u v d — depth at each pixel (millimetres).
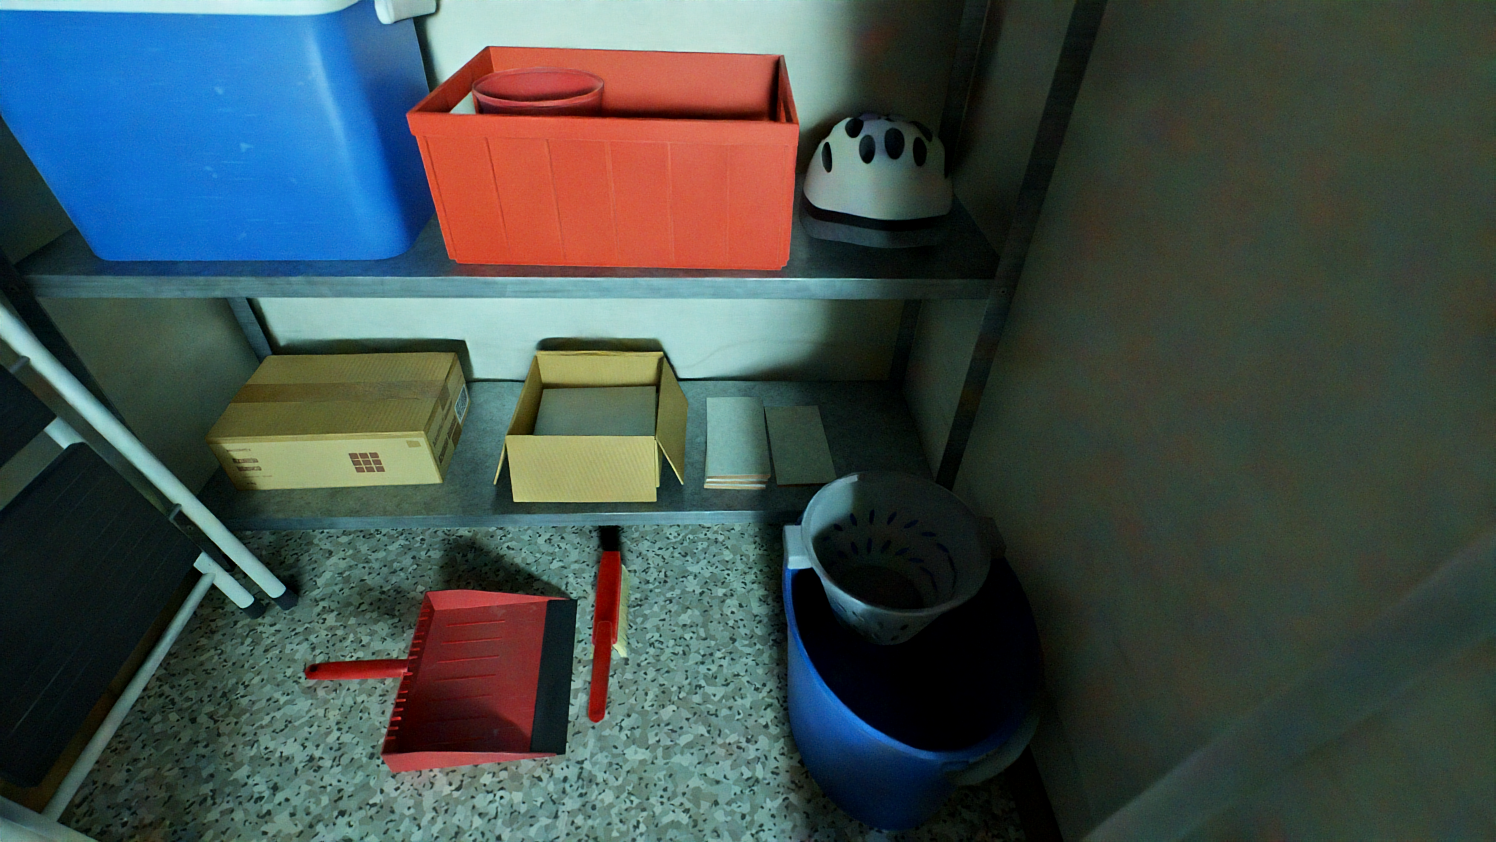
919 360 1282
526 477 1050
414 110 708
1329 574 439
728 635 1041
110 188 741
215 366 1139
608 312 1239
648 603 1080
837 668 1001
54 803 726
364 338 1250
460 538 1167
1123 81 650
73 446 777
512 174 744
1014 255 805
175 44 656
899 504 911
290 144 723
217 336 1144
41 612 712
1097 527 700
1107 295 679
